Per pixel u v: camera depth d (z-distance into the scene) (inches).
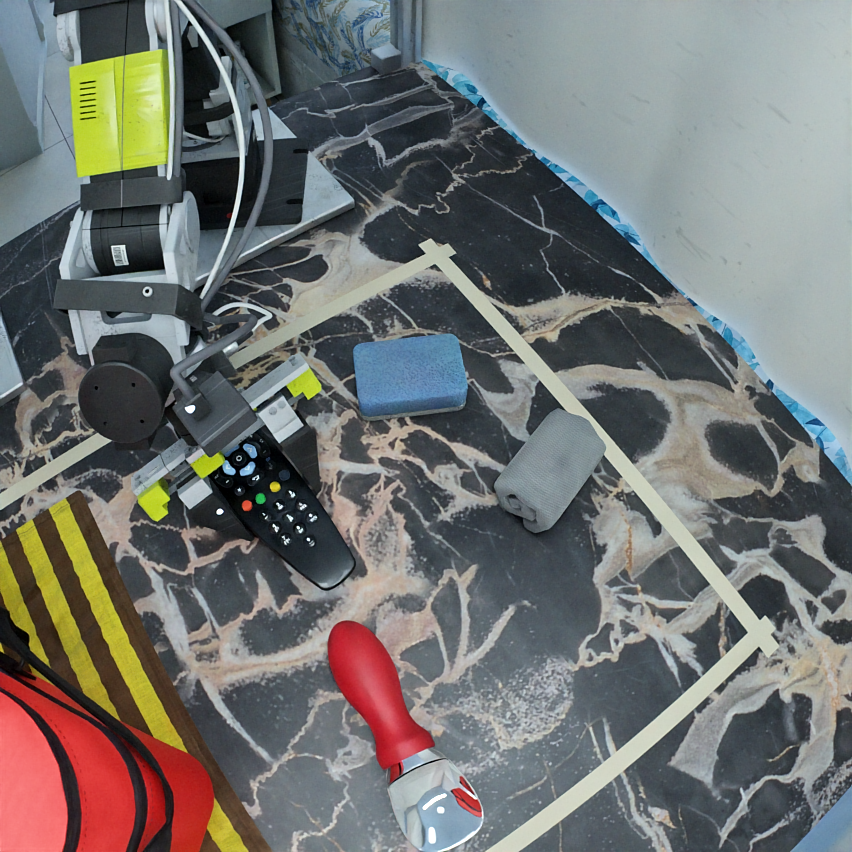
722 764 19.93
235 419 15.78
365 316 27.16
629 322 27.42
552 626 22.06
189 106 23.60
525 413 25.46
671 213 26.58
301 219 28.67
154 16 14.89
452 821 18.90
